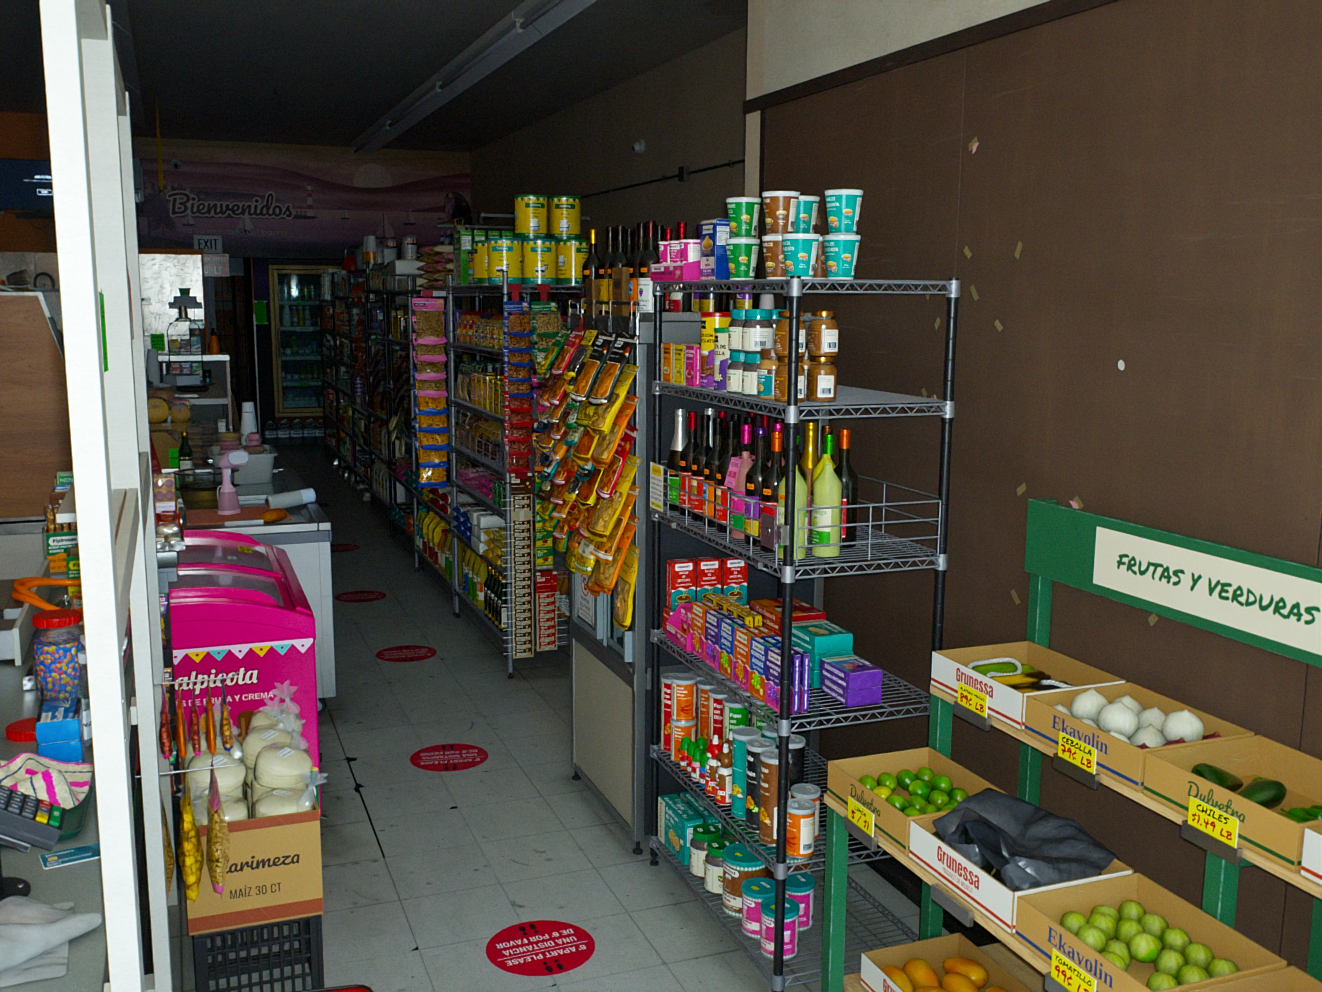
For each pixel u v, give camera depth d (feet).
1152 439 8.960
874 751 12.868
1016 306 10.320
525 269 18.644
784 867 10.149
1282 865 6.766
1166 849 9.048
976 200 10.750
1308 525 7.757
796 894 10.962
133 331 11.131
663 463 12.676
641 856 13.226
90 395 4.381
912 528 11.972
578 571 13.355
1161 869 9.106
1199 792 7.299
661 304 12.068
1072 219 9.626
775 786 10.381
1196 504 8.604
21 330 14.213
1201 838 7.266
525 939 11.508
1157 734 8.229
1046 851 8.184
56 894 5.684
